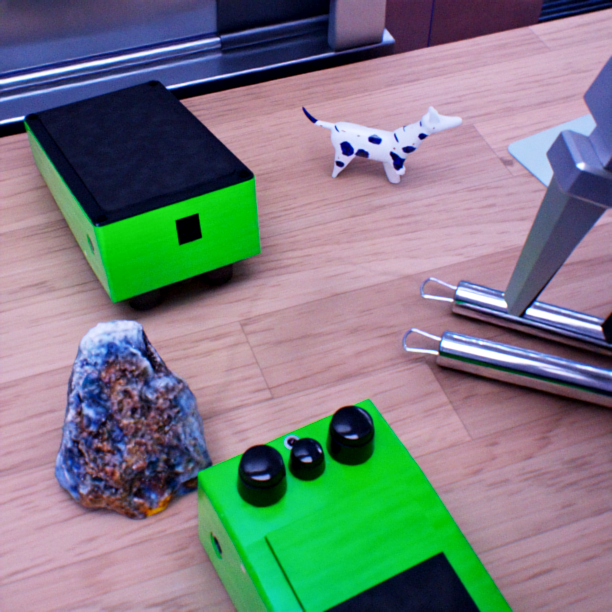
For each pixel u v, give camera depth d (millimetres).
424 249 512
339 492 368
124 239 448
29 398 449
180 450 404
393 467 375
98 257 456
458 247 513
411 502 364
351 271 502
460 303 472
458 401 447
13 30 587
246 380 456
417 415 442
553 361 440
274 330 476
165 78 613
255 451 363
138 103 536
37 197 540
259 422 440
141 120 519
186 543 400
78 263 506
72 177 479
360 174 552
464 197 538
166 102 533
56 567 394
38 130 525
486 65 620
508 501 412
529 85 606
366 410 392
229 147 568
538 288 359
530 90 603
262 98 599
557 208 341
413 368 460
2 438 435
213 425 439
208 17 624
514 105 593
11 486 419
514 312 367
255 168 555
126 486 399
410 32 1877
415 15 1856
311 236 519
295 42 638
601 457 427
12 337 474
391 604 340
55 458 428
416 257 508
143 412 401
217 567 386
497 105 593
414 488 370
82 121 525
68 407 408
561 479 419
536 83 607
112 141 502
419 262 506
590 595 384
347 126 533
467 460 426
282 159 561
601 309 483
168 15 614
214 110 591
